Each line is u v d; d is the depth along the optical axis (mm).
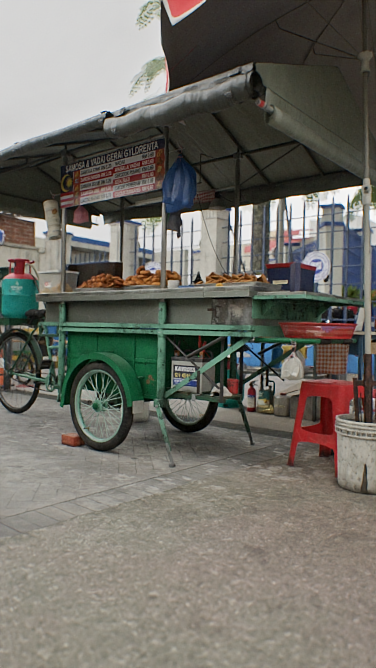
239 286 2806
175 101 2483
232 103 2331
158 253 12785
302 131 2552
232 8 2924
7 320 4549
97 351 3639
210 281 3127
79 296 3634
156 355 3294
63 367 3824
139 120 2644
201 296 2970
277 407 5040
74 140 3819
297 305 3164
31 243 10967
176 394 3191
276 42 3332
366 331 2818
